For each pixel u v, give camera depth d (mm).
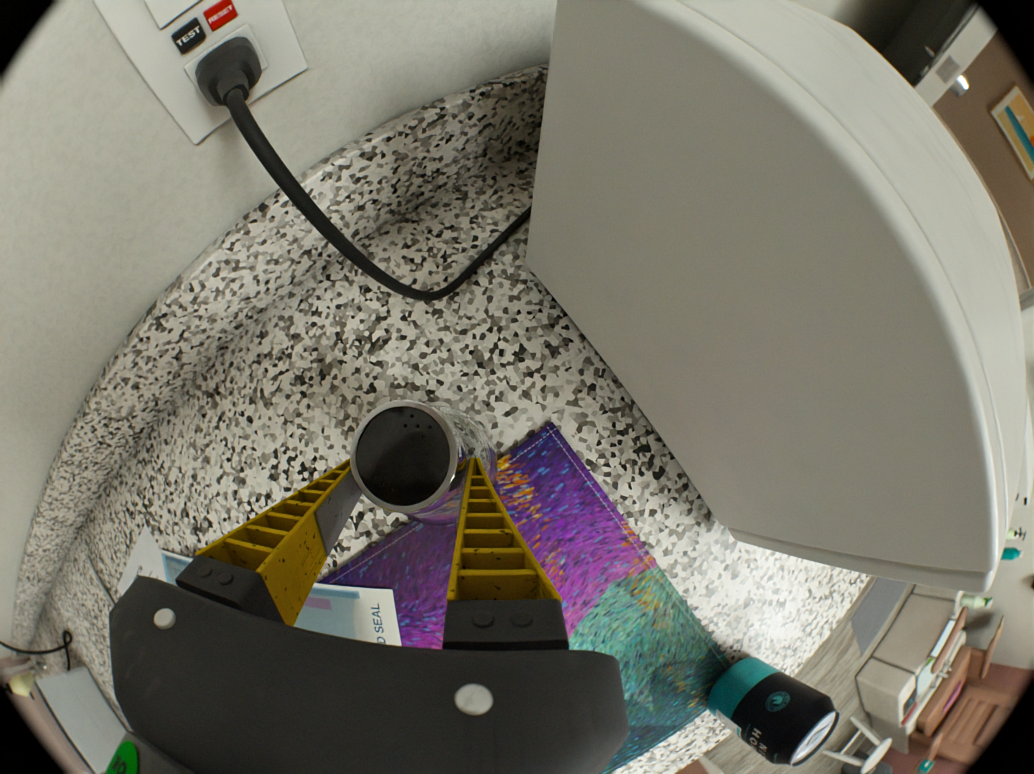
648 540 215
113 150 68
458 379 232
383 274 158
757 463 134
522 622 64
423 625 196
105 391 146
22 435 83
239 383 226
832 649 937
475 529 101
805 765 733
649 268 129
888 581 994
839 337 69
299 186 97
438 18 132
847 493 87
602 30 67
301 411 224
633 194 109
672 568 211
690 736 177
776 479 126
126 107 58
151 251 131
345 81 141
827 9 192
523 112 229
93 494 181
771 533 148
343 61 128
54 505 128
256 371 228
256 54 83
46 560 125
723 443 152
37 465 106
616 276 153
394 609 195
